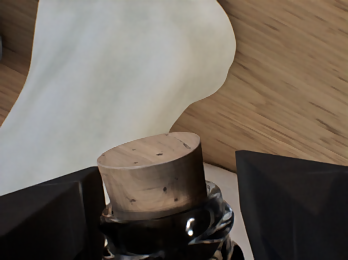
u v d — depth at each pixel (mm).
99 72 243
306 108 288
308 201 95
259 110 297
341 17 252
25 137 233
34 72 250
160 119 252
